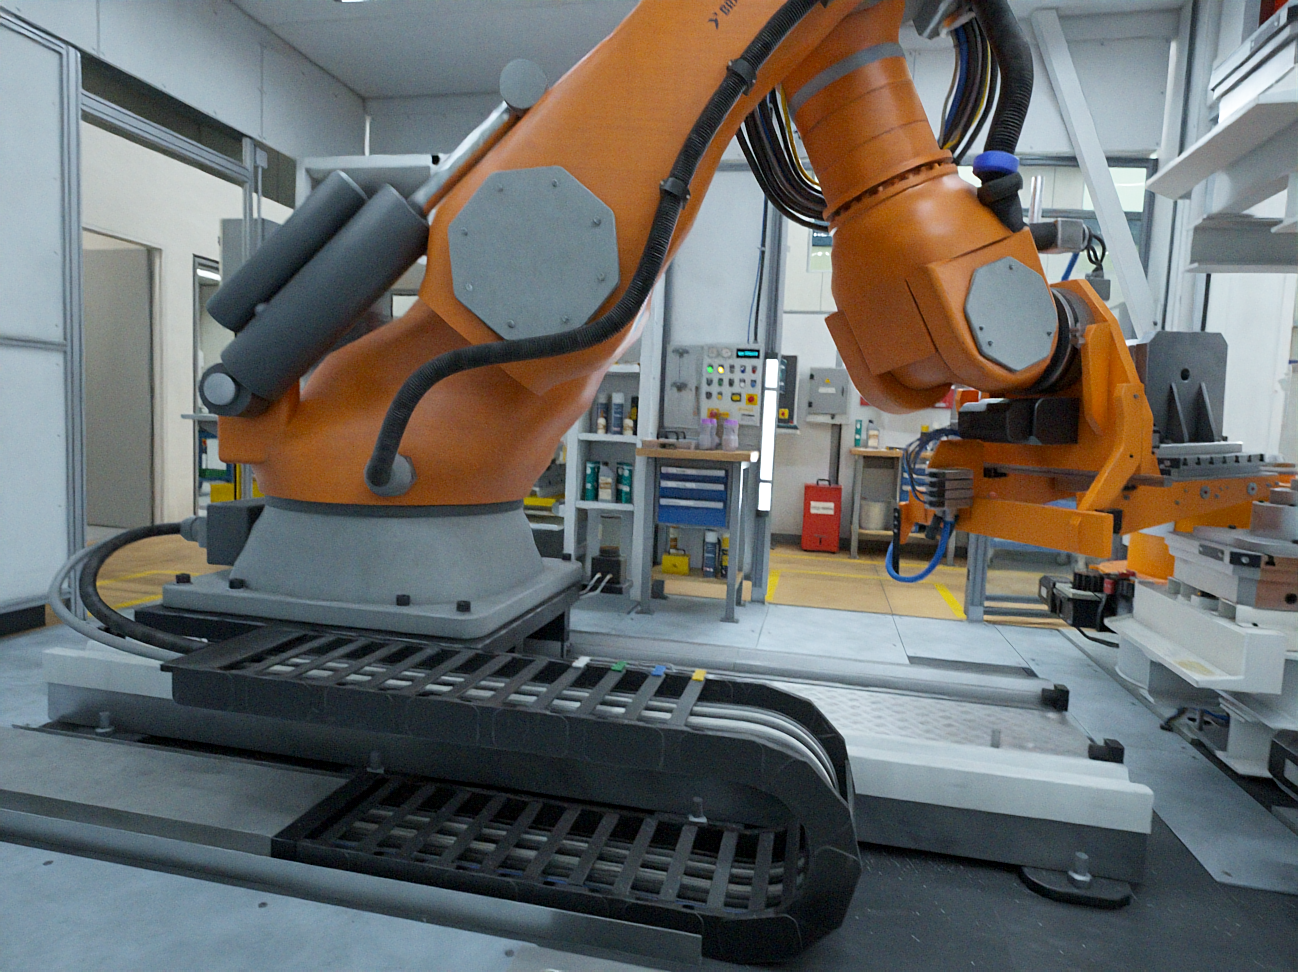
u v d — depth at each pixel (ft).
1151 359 8.394
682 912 4.821
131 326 19.624
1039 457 8.587
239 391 6.666
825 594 15.825
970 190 7.242
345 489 6.904
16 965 4.469
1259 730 6.641
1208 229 7.962
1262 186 6.884
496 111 6.511
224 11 13.609
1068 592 10.745
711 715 5.338
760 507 14.268
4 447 10.319
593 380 7.769
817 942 5.015
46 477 10.903
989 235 7.069
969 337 6.932
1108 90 12.962
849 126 7.280
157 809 5.815
